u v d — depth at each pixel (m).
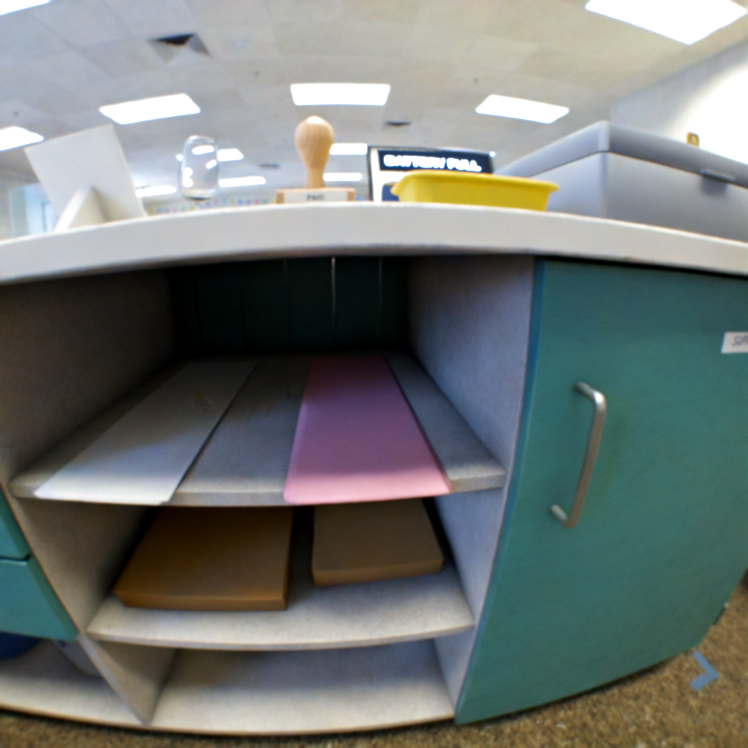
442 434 0.448
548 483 0.342
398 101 4.105
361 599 0.486
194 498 0.331
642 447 0.347
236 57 2.813
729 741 0.423
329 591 0.500
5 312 0.316
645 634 0.491
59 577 0.358
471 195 0.271
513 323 0.337
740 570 0.486
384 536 0.567
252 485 0.344
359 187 9.743
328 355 0.819
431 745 0.528
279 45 2.698
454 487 0.357
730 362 0.332
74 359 0.444
